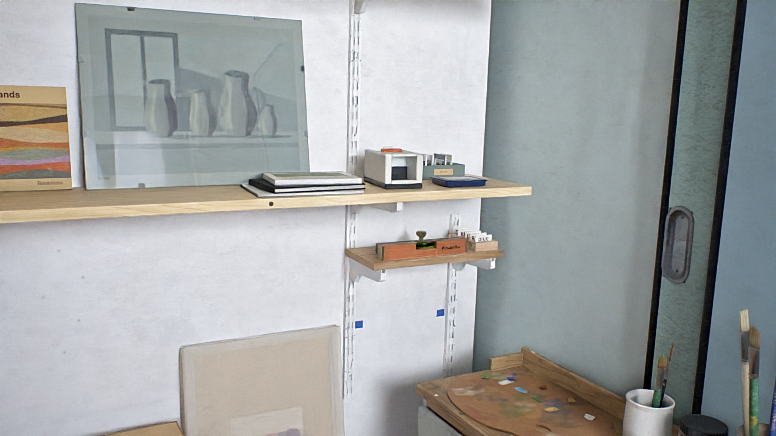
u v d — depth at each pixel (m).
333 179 1.297
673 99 1.267
